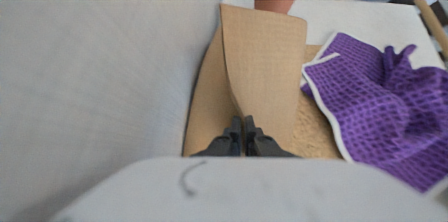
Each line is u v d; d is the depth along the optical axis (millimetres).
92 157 55
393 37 242
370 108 163
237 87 112
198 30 182
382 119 158
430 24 199
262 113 139
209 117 144
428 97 146
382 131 157
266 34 116
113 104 64
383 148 156
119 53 65
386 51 208
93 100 54
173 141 130
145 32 82
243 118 109
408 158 172
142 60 81
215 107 148
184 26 137
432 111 147
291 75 137
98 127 57
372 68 213
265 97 134
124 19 66
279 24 119
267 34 116
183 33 136
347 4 270
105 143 61
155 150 101
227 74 106
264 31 115
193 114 150
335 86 195
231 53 105
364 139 167
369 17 258
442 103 141
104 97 59
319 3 272
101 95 57
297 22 126
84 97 51
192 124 147
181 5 126
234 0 282
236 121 105
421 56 228
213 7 262
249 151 83
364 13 261
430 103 147
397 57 189
